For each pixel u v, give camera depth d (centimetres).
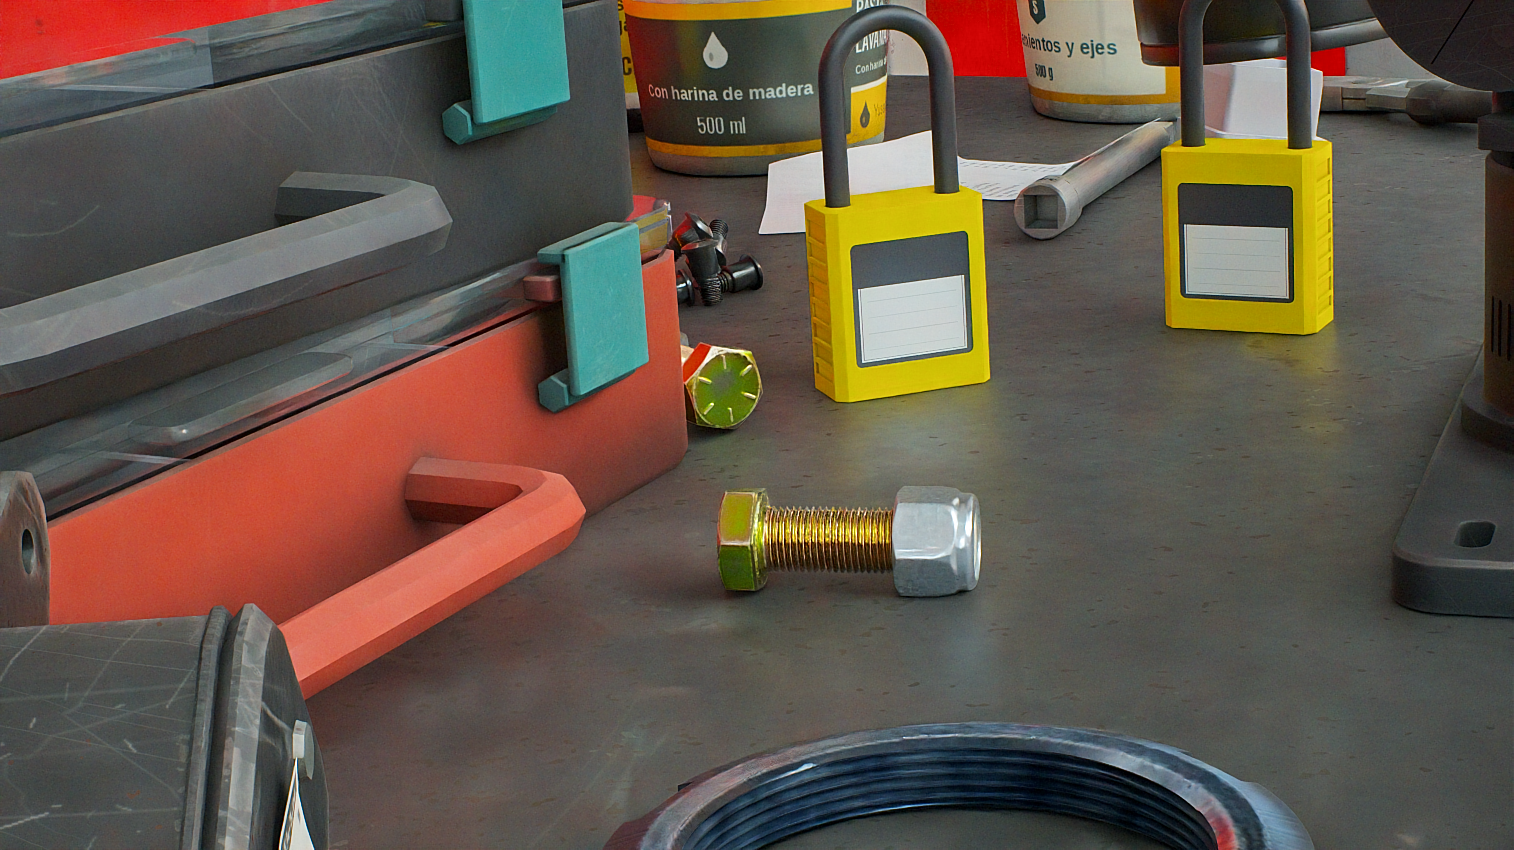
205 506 45.9
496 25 51.1
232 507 46.6
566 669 48.5
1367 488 55.6
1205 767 39.4
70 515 43.1
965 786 41.3
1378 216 81.4
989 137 99.3
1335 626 48.0
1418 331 67.8
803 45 93.1
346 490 49.4
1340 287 72.9
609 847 38.5
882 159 92.1
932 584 50.6
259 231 47.8
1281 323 68.3
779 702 46.3
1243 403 62.4
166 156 45.7
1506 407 54.3
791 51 93.0
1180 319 69.6
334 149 49.3
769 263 80.7
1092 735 40.8
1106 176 85.6
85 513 43.3
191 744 29.0
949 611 50.1
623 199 57.0
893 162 92.0
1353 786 41.3
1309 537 52.8
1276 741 43.2
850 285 64.1
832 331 64.5
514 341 54.1
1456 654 46.3
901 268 64.4
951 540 50.1
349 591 44.0
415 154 51.2
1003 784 41.0
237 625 30.2
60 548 42.8
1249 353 66.8
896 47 128.0
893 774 41.1
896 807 41.3
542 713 46.5
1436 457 53.9
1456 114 94.0
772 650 48.8
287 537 48.0
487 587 46.7
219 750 29.0
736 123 93.9
